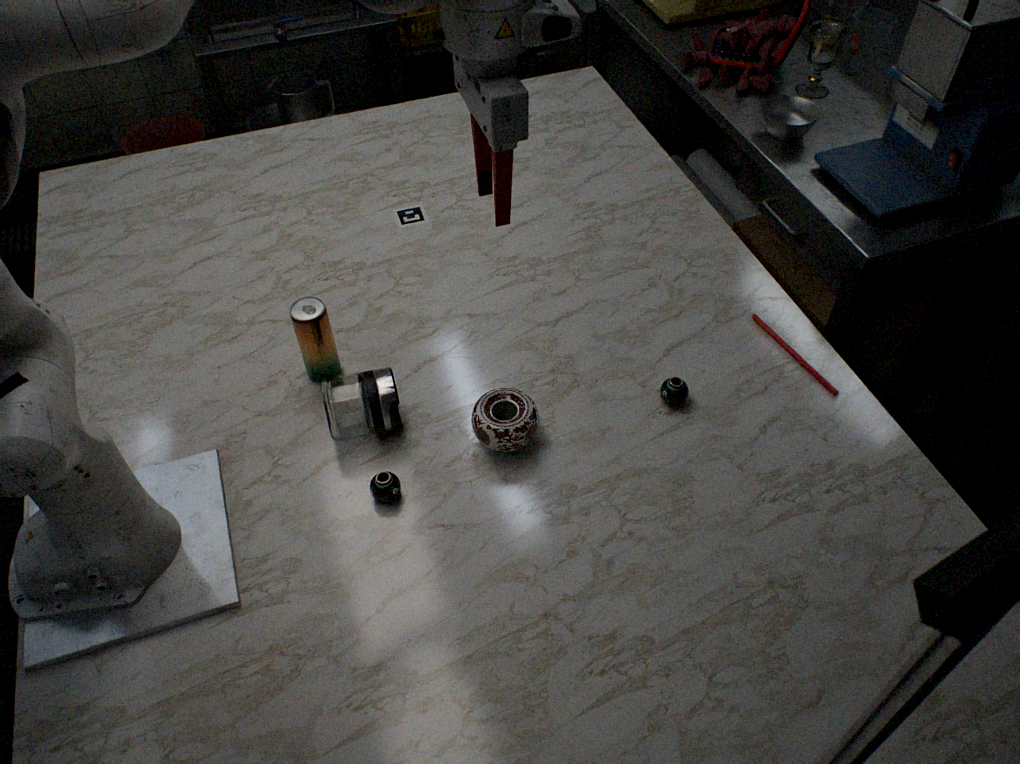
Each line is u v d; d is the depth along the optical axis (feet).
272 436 4.271
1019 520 1.451
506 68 2.624
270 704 3.356
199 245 5.310
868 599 3.628
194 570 3.713
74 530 3.340
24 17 1.993
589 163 5.863
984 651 3.466
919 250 5.084
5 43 2.025
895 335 6.559
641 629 3.549
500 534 3.868
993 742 3.223
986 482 7.324
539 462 4.140
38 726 3.309
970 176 5.117
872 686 3.374
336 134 6.153
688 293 4.952
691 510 3.942
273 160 5.938
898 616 3.574
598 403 4.391
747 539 3.834
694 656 3.467
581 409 4.365
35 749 3.251
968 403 7.927
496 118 2.599
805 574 3.712
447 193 5.648
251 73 10.874
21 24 2.001
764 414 4.327
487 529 3.887
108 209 5.576
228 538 3.820
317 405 4.406
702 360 4.588
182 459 4.124
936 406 6.898
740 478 4.061
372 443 4.233
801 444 4.194
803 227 5.636
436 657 3.478
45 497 3.140
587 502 3.980
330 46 10.988
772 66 6.480
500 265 5.143
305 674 3.437
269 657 3.487
